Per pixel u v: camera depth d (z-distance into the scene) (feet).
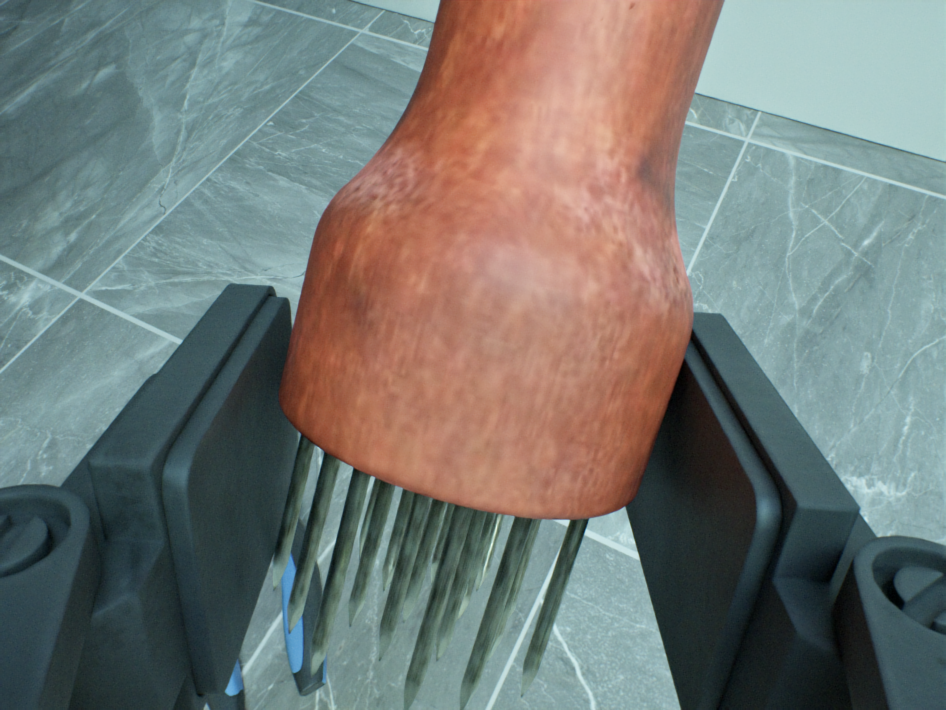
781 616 0.191
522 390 0.215
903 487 1.121
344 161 1.601
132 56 1.864
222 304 0.273
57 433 1.212
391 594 0.265
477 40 0.229
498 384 0.214
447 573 0.239
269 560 0.292
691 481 0.249
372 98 1.733
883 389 1.226
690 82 0.243
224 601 0.233
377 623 1.020
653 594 0.285
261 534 0.276
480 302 0.210
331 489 0.270
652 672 0.974
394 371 0.220
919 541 0.188
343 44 1.872
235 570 0.244
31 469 1.173
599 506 0.240
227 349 0.242
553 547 1.079
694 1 0.227
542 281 0.210
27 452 1.192
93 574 0.177
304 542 0.273
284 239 1.465
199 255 1.444
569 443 0.224
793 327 1.307
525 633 1.007
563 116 0.221
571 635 1.004
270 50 1.864
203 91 1.767
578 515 0.235
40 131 1.691
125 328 1.340
